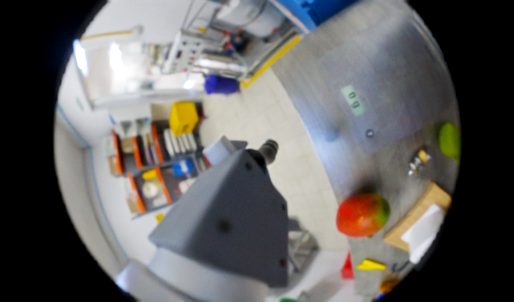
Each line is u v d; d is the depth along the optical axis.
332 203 1.074
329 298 0.403
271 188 0.098
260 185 0.087
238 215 0.053
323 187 1.124
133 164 1.801
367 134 0.187
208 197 0.050
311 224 1.266
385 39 0.111
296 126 1.213
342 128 0.242
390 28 0.091
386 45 0.115
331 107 0.249
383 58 0.131
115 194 1.289
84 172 0.861
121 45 3.282
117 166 1.242
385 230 0.170
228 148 0.110
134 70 4.410
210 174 0.087
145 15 0.459
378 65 0.143
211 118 2.181
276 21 0.792
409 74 0.102
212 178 0.074
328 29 0.198
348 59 0.179
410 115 0.120
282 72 0.306
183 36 0.559
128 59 4.157
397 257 0.109
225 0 0.556
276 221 0.075
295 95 0.299
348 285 0.447
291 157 1.313
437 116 0.071
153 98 1.589
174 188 2.234
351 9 0.139
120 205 1.279
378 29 0.111
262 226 0.061
